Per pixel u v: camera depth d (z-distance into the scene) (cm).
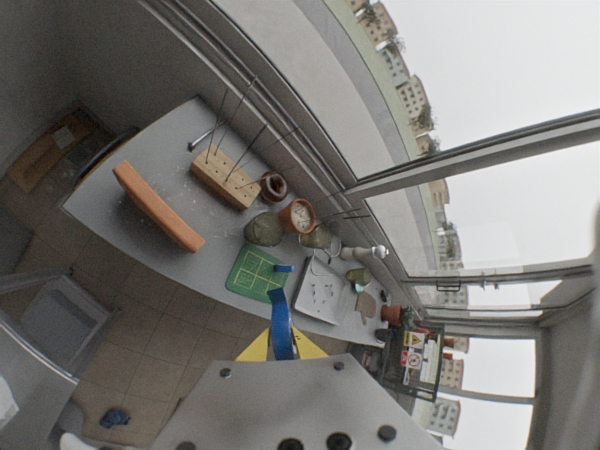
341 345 200.9
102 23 18.5
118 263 68.8
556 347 56.7
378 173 50.3
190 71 32.3
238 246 40.4
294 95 38.3
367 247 76.2
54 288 36.3
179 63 30.6
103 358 50.4
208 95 37.6
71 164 52.8
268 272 45.2
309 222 49.8
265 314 42.4
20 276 17.8
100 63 30.6
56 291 35.7
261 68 34.2
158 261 27.4
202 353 90.9
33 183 35.9
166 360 74.5
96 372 44.8
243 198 39.0
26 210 33.5
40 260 37.7
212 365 7.0
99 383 43.5
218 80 33.4
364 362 186.9
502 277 58.4
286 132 43.6
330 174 56.1
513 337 106.7
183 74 33.3
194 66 31.0
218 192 38.3
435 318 184.9
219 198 38.6
